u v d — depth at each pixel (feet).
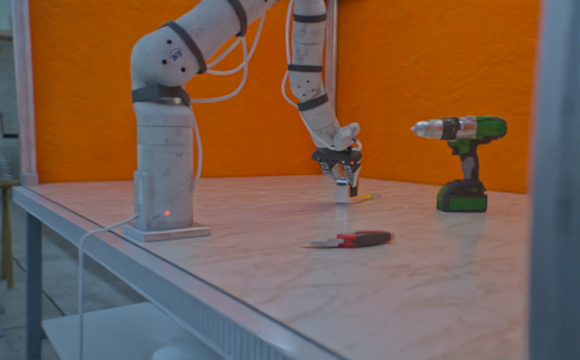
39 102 6.148
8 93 24.172
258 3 3.140
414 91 6.912
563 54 0.908
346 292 1.980
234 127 7.462
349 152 4.323
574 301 0.911
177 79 2.914
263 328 1.628
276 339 1.543
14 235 15.614
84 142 6.425
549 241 0.936
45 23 6.124
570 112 0.923
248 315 1.743
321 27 3.785
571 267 0.939
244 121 7.533
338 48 8.178
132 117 6.712
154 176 2.951
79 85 6.352
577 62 0.920
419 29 6.822
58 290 10.182
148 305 6.791
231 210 4.131
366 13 7.627
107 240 2.965
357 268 2.346
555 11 0.919
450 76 6.447
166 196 2.961
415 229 3.388
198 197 4.986
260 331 1.603
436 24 6.606
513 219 3.905
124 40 6.593
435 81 6.624
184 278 2.185
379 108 7.472
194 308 1.971
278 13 7.721
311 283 2.092
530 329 0.972
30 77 5.944
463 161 4.269
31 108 5.968
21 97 5.912
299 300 1.874
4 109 24.131
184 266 2.343
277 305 1.816
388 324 1.656
